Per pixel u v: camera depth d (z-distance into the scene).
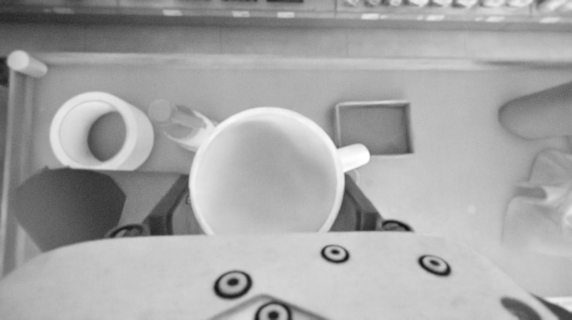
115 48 1.259
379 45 1.353
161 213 0.092
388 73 0.423
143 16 1.206
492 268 0.054
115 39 1.263
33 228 0.177
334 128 0.404
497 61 0.417
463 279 0.050
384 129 0.412
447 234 0.408
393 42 1.360
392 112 0.415
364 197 0.107
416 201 0.409
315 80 0.413
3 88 0.463
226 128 0.122
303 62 0.404
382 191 0.406
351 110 0.410
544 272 0.414
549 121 0.354
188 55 0.381
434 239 0.061
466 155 0.421
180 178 0.121
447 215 0.410
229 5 1.129
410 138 0.400
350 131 0.408
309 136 0.131
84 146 0.373
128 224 0.090
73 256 0.053
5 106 0.465
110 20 1.230
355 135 0.408
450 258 0.056
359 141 0.407
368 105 0.401
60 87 0.386
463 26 1.352
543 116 0.359
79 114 0.352
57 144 0.332
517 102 0.403
